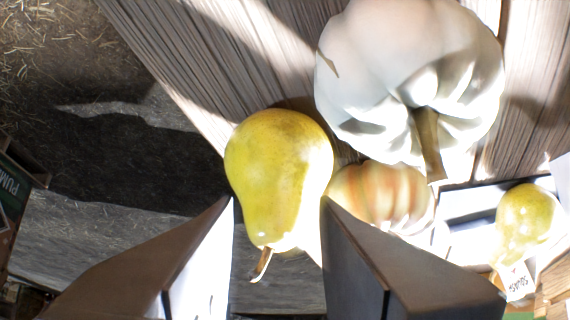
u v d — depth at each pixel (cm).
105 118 171.6
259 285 499.2
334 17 14.5
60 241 403.5
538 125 22.1
